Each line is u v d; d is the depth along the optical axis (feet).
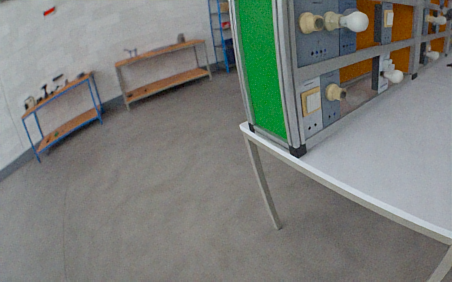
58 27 3.901
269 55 1.939
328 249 3.618
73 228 2.085
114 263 2.139
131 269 2.259
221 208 4.250
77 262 1.416
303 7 1.799
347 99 3.645
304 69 2.007
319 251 3.570
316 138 2.444
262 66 2.071
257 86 2.265
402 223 1.711
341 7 2.213
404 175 2.016
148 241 3.011
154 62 10.947
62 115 5.455
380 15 3.009
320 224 4.129
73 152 4.719
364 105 3.178
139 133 6.770
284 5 1.566
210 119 8.041
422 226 1.592
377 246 3.686
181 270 2.720
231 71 14.708
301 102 2.114
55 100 4.803
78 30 5.479
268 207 3.579
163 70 11.651
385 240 3.802
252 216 4.169
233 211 4.224
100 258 2.004
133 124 7.406
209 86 11.803
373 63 3.379
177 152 5.935
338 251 3.587
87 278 1.317
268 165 5.733
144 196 4.076
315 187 5.081
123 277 1.995
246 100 2.435
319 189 5.026
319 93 2.241
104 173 4.360
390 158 2.254
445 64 6.182
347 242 3.767
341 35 2.352
